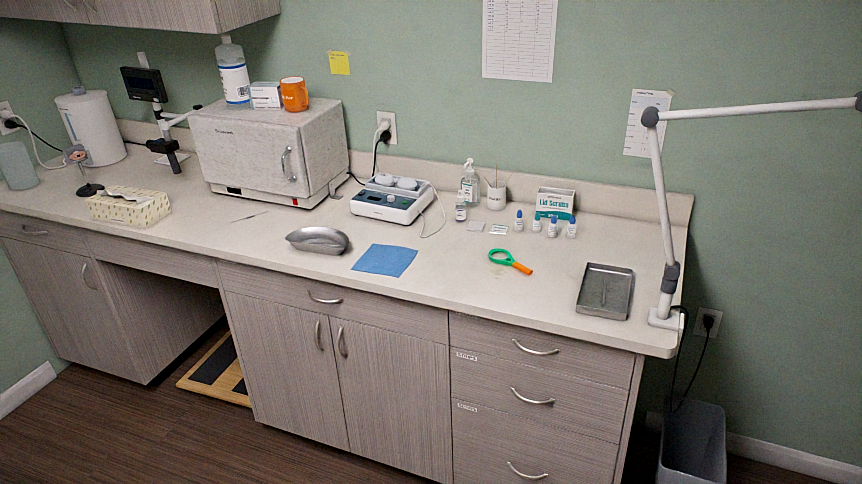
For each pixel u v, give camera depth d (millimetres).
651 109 1188
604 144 1779
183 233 1873
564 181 1865
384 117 2022
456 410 1768
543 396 1600
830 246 1680
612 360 1450
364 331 1750
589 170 1838
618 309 1462
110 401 2500
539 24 1676
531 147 1874
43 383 2588
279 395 2094
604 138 1770
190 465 2208
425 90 1917
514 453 1763
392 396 1852
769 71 1522
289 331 1889
